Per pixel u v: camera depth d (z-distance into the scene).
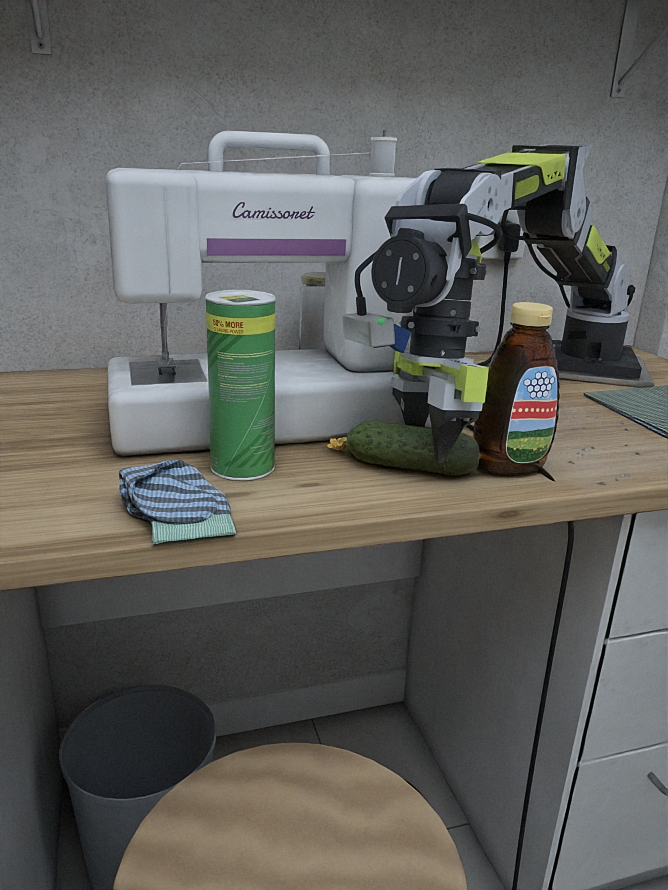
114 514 0.632
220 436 0.694
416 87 1.038
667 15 1.107
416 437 0.720
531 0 1.039
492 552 1.061
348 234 0.763
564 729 0.912
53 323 1.016
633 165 1.187
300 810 0.702
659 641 0.868
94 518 0.624
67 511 0.634
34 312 1.003
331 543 0.637
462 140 1.088
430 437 0.717
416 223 0.658
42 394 0.928
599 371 1.086
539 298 1.231
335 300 0.834
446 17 1.014
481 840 1.173
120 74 0.924
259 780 0.734
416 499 0.683
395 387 0.775
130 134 0.954
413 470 0.746
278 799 0.713
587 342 1.100
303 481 0.711
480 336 1.226
